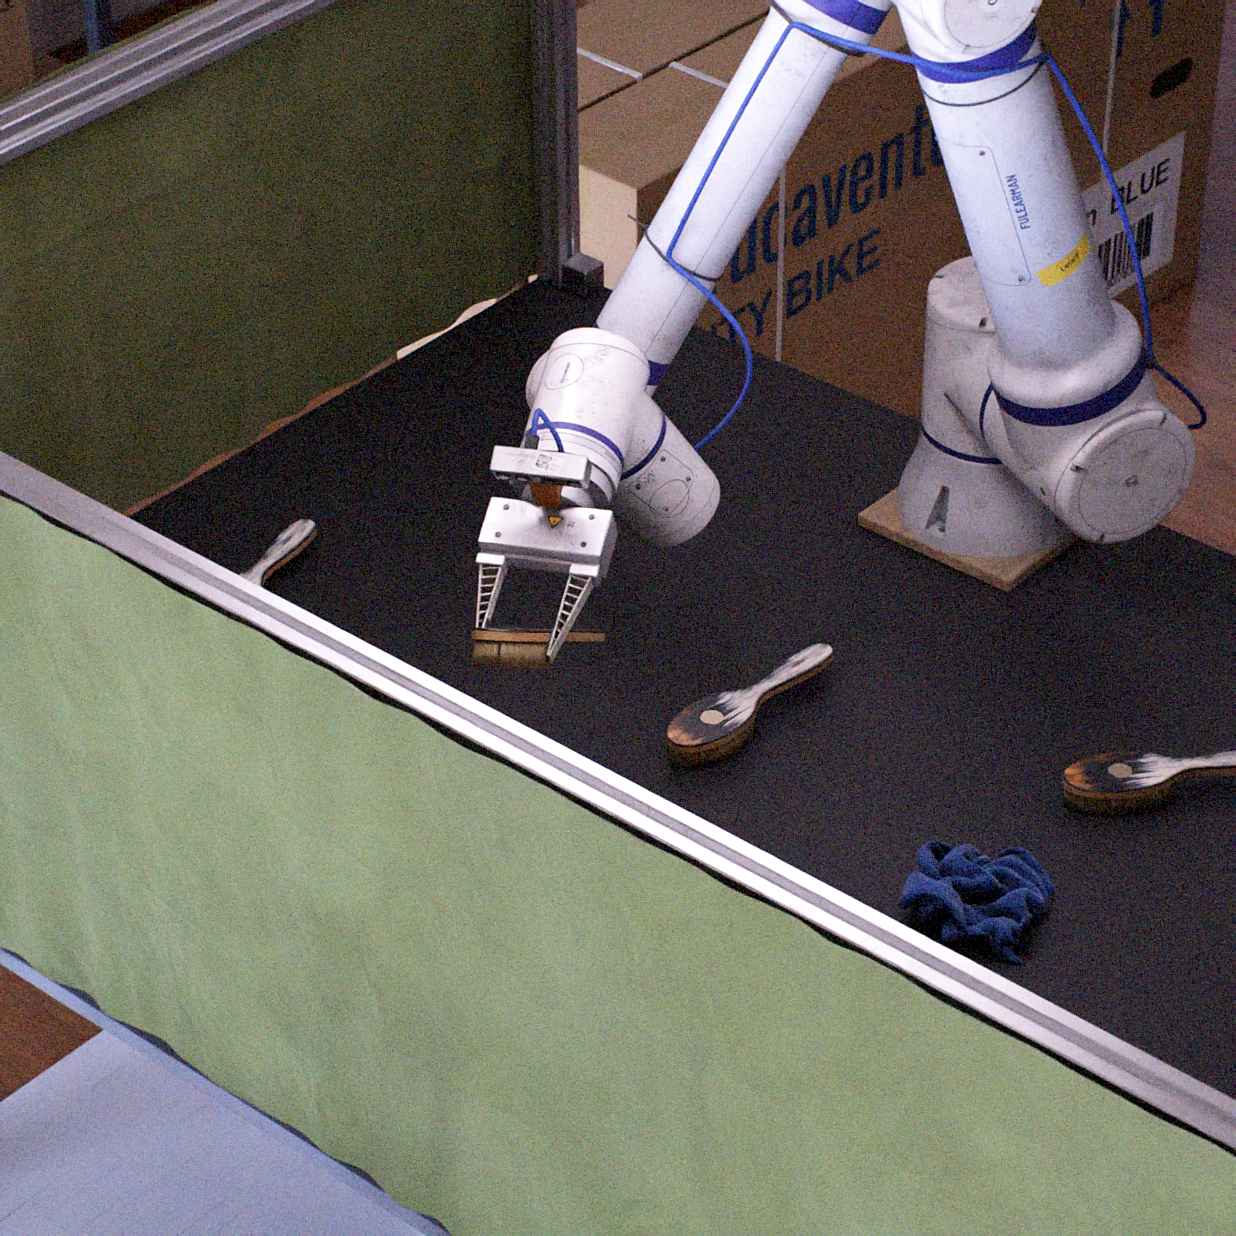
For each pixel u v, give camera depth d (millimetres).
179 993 3255
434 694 2829
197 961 3201
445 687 2833
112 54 3722
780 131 3471
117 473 4004
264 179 4002
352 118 4069
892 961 2563
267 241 4048
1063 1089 2486
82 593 3047
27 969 3468
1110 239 5926
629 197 4932
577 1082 2885
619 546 3970
